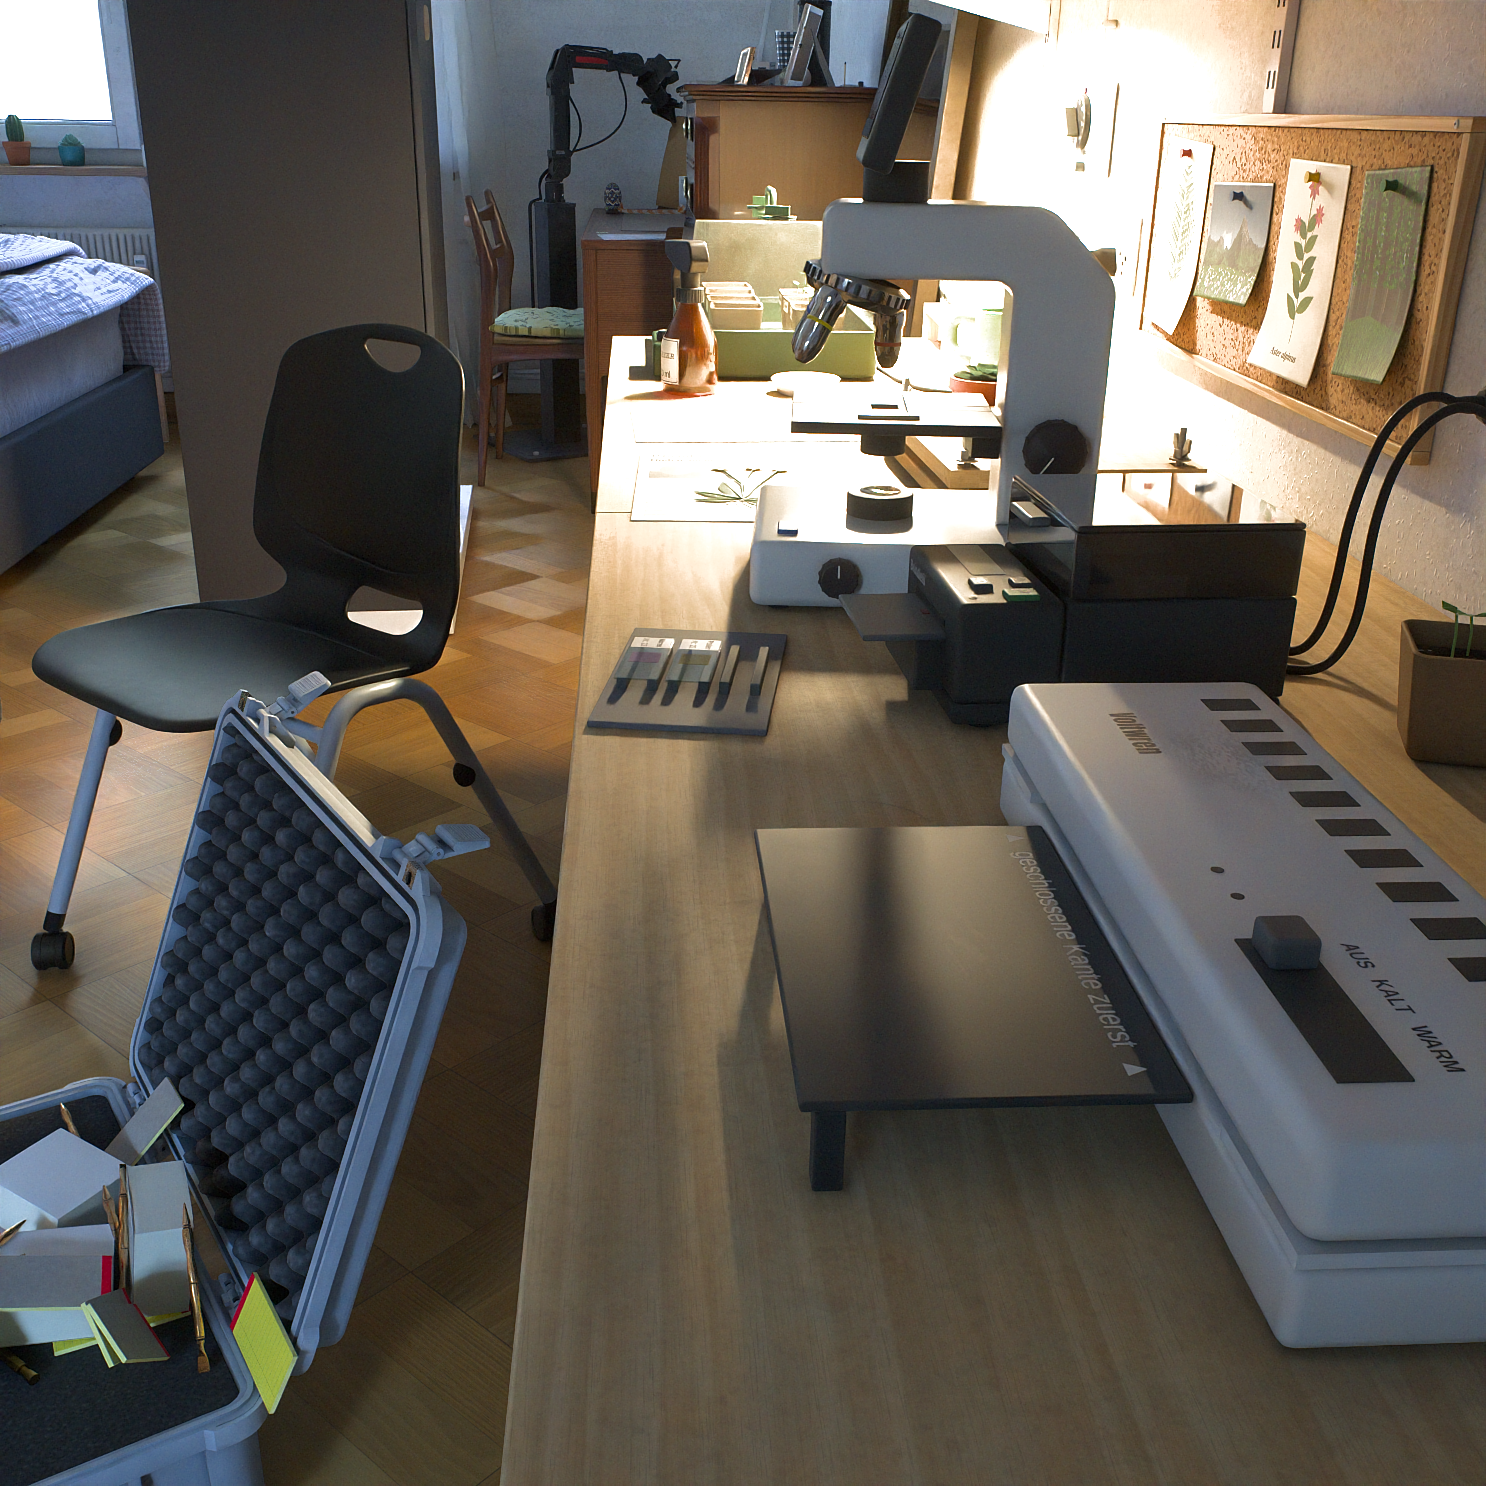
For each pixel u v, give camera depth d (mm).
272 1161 1302
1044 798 670
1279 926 487
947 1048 511
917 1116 533
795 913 595
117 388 4397
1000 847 651
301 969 1323
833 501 1151
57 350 4115
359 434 2042
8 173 5238
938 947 572
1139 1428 408
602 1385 419
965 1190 497
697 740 846
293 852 1348
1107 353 1041
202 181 2994
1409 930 511
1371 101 1190
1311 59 1295
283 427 2087
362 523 2070
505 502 4560
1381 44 1174
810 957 564
